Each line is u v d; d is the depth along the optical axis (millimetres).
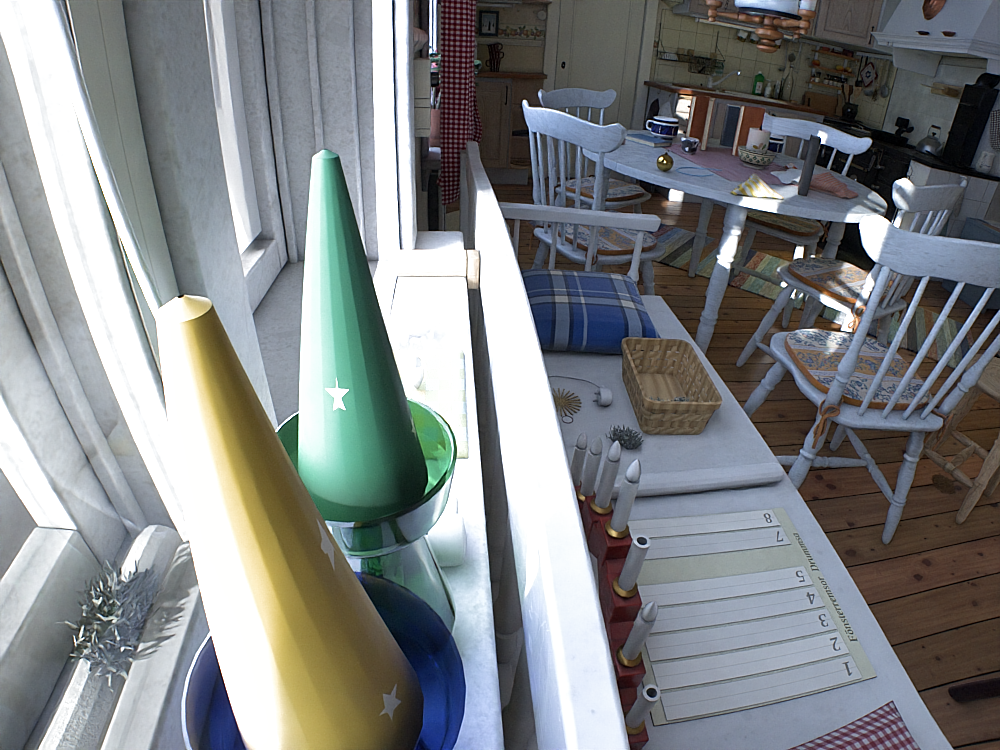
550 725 234
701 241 2725
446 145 1323
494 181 4329
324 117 646
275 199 676
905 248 848
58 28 93
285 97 627
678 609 696
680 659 633
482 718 269
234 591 85
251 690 99
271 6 560
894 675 585
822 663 610
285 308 628
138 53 185
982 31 2315
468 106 1269
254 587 86
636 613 549
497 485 606
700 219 2676
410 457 207
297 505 89
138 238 202
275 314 615
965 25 2377
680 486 870
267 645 91
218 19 487
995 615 1090
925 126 3312
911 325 2519
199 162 235
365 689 112
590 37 3940
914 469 1210
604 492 628
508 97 3873
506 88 3800
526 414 357
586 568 266
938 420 1106
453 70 1208
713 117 3766
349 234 161
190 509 80
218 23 488
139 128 195
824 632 651
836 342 1369
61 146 163
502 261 551
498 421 500
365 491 197
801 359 1281
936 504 1443
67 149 164
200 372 69
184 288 247
